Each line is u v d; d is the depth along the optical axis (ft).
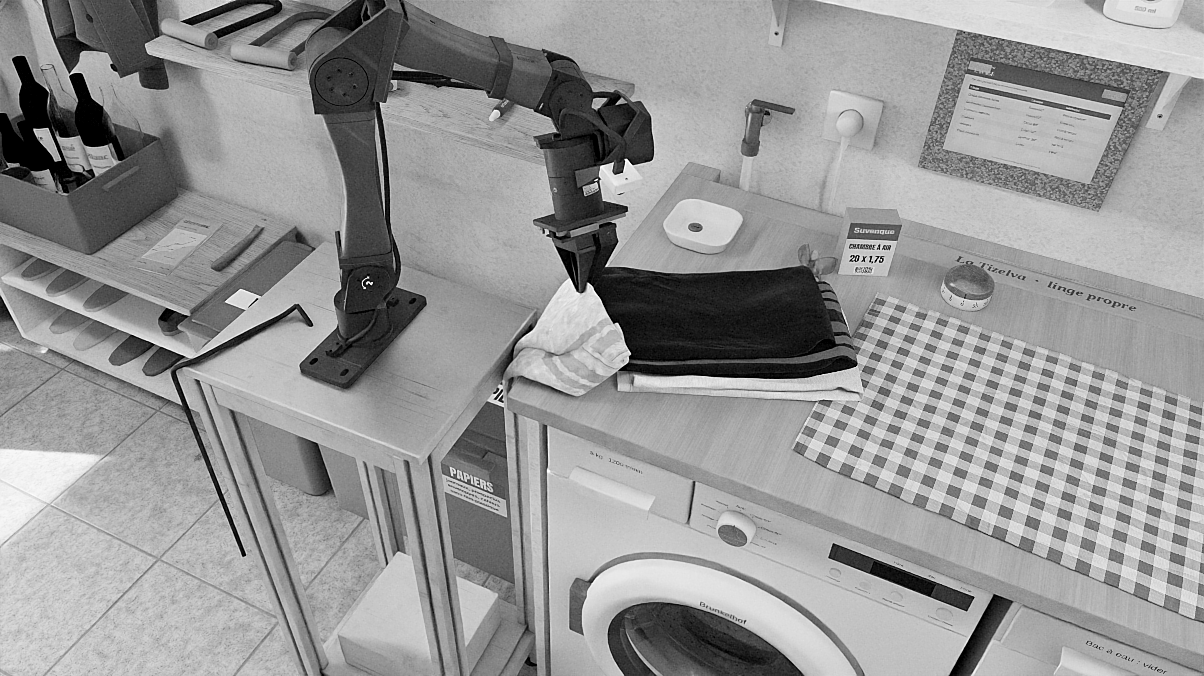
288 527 6.991
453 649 4.568
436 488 3.813
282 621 5.208
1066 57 4.155
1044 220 4.682
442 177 6.334
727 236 4.816
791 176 5.158
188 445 7.559
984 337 4.283
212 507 7.110
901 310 4.409
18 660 6.153
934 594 3.714
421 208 6.609
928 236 4.889
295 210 7.243
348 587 6.624
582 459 4.193
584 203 3.735
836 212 5.172
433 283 4.355
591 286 3.993
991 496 3.596
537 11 5.227
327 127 3.292
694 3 4.794
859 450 3.754
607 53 5.194
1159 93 4.107
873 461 3.713
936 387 4.035
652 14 4.933
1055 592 3.303
